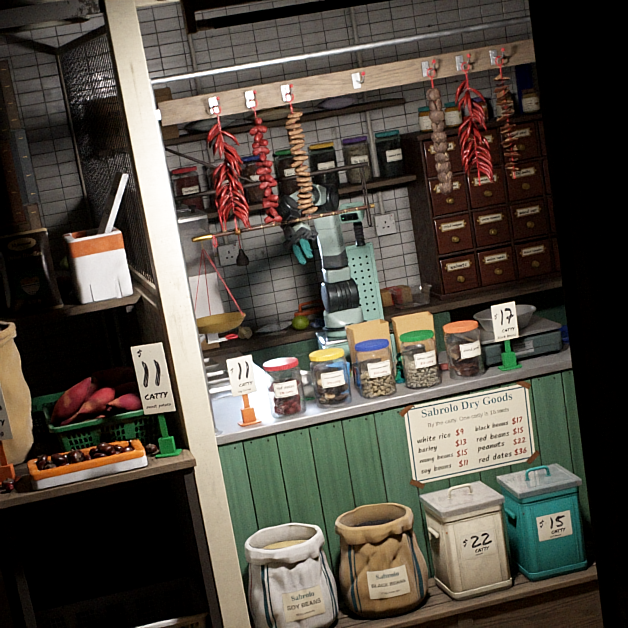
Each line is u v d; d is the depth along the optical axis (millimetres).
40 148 5995
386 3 6209
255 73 6139
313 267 6375
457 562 4511
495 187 6192
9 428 4085
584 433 1679
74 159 6037
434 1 6256
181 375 4113
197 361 4115
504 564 4554
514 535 4667
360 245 5364
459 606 4505
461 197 6166
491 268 6264
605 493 1695
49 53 5926
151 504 5787
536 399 4754
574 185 1592
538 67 1577
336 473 4642
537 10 1559
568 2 1536
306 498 4636
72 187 6059
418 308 6143
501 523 4524
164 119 4286
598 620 4637
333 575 4722
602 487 1700
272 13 3554
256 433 4541
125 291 4485
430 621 4497
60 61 5880
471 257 6232
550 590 4557
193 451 4168
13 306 4449
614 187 1565
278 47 6139
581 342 1652
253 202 6110
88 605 4651
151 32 6004
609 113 1547
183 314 4078
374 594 4470
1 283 4491
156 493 5070
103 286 4466
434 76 4451
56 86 5959
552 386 4758
